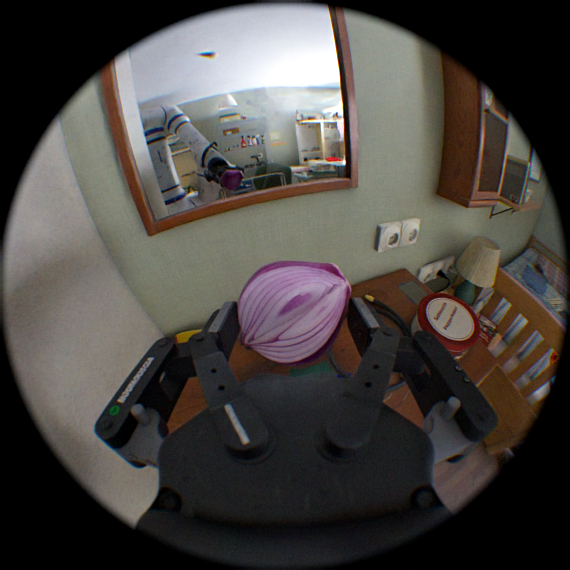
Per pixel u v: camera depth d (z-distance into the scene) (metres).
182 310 0.505
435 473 0.620
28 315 0.123
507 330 0.602
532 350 0.462
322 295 0.131
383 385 0.055
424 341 0.079
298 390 0.064
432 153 0.418
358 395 0.053
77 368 0.190
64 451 0.100
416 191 0.486
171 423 0.341
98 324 0.272
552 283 0.732
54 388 0.134
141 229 0.353
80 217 0.255
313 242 0.500
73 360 0.188
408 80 0.276
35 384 0.105
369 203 0.474
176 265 0.427
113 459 0.171
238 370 0.435
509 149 0.448
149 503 0.173
